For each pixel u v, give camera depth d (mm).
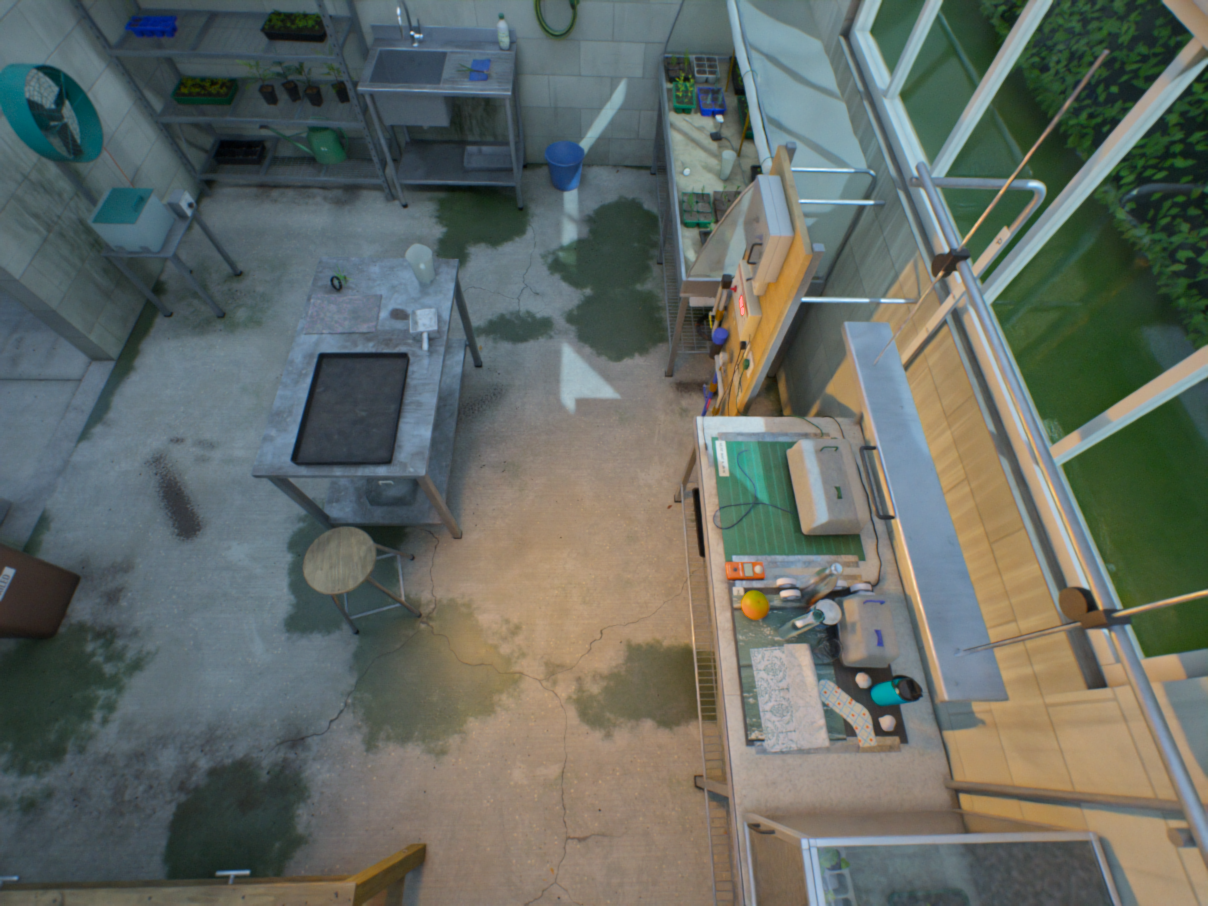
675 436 3384
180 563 2911
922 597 1290
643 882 2359
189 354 3527
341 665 2710
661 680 2735
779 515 2252
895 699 1808
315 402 2416
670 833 2444
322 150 4053
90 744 2516
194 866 2326
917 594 1297
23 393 3348
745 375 2509
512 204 4293
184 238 3992
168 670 2670
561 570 2971
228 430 3285
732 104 3589
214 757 2511
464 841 2402
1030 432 1042
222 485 3122
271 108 4117
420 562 2962
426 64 3736
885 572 2162
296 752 2532
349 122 3724
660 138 4365
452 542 3020
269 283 3826
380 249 4017
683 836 2440
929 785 1829
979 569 1731
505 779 2515
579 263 4028
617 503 3164
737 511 2253
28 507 3022
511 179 4125
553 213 4263
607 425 3402
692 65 3782
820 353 2933
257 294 3777
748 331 2346
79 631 2736
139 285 3412
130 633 2741
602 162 4537
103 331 3389
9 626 2496
